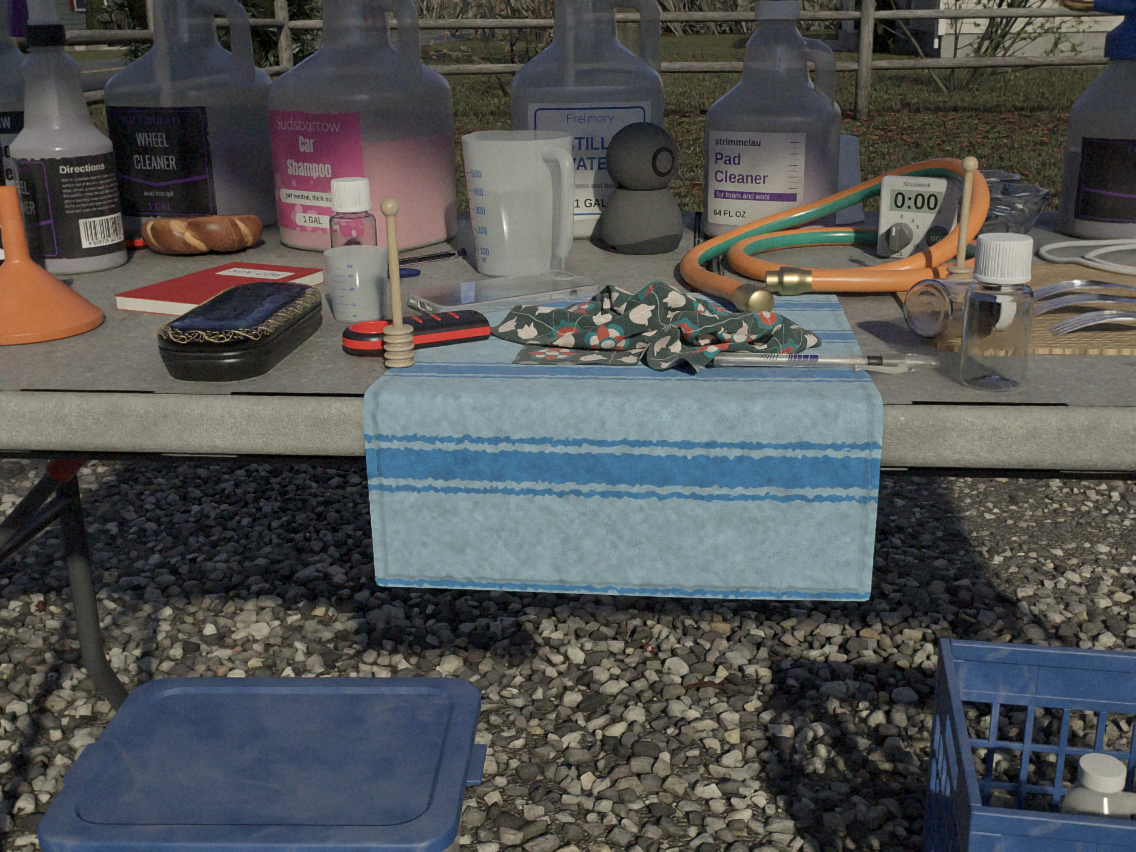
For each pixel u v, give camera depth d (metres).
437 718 1.397
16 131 1.269
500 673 1.941
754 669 1.921
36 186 1.126
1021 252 0.735
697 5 47.154
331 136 1.185
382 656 1.985
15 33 1.162
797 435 0.742
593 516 0.770
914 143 9.134
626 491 0.762
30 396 0.797
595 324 0.864
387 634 2.057
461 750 1.327
